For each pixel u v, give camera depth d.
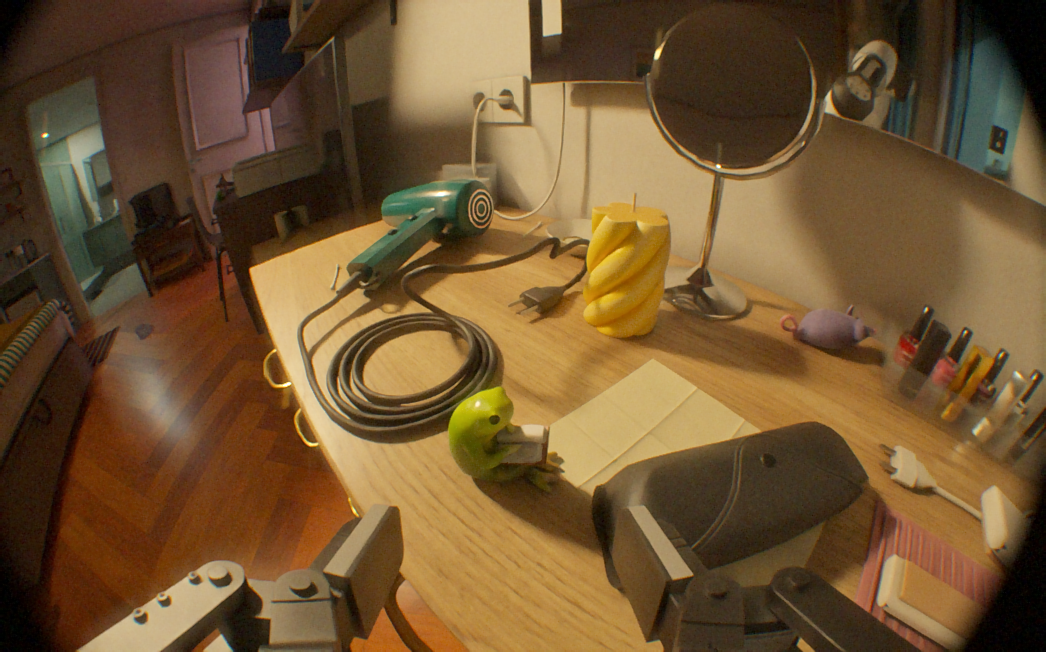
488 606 0.121
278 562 0.680
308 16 0.679
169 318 1.846
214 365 1.411
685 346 0.273
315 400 0.234
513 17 0.446
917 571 0.057
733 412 0.206
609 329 0.287
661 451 0.189
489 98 0.507
